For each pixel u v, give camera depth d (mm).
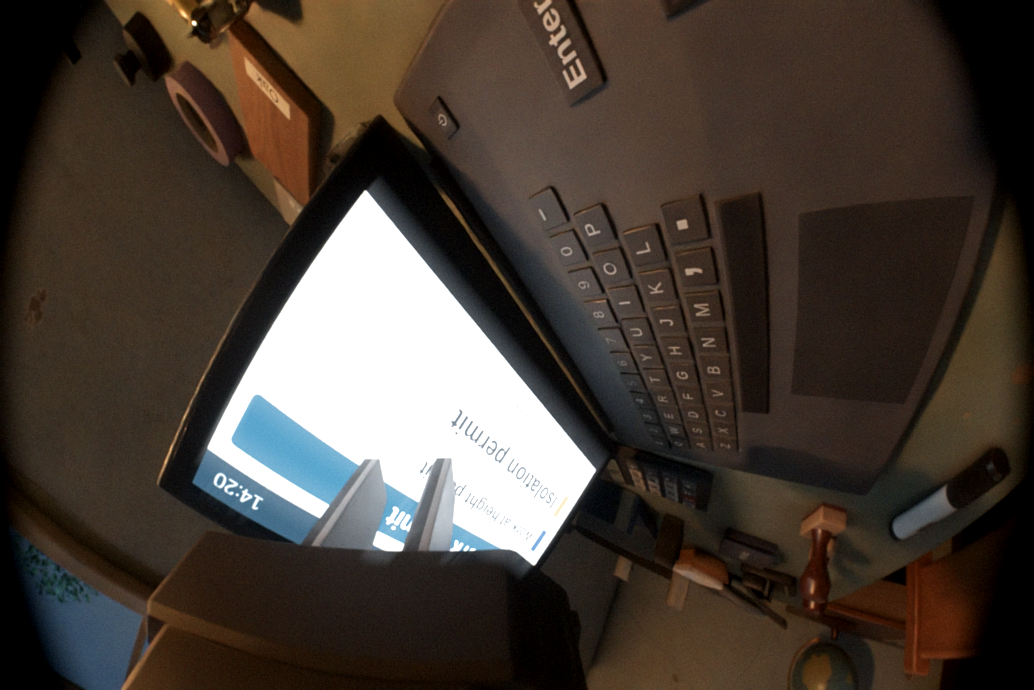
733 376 153
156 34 168
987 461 67
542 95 101
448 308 179
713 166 88
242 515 142
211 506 131
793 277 95
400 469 189
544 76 95
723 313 128
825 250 81
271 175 302
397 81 140
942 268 52
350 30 124
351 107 168
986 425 67
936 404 88
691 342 154
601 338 197
